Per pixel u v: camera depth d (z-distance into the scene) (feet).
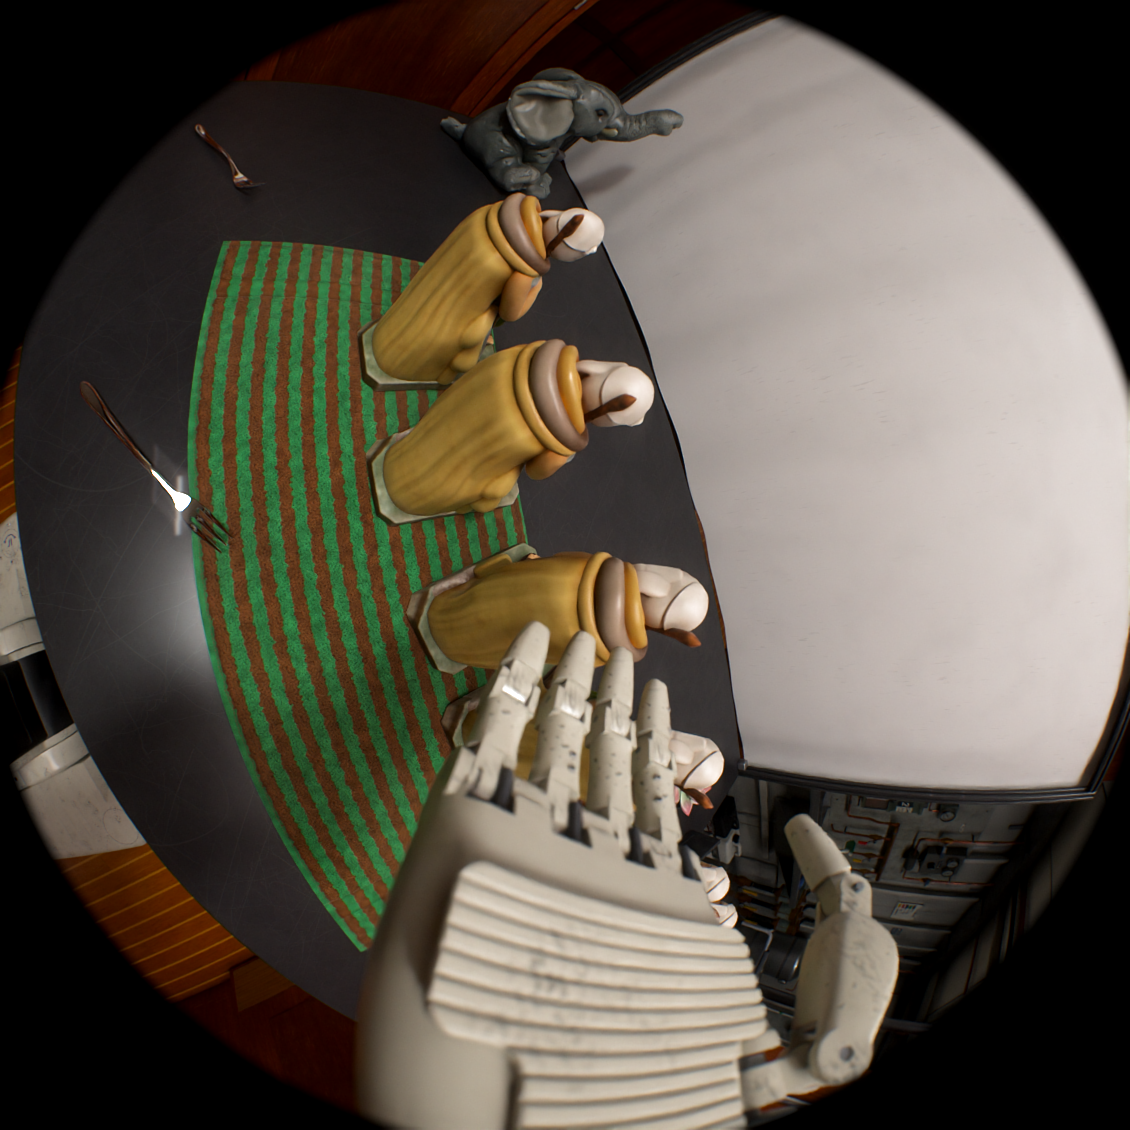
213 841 0.511
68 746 0.548
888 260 0.916
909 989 2.715
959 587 1.163
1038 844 1.394
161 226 0.389
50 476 0.313
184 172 0.361
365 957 0.669
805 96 0.644
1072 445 0.569
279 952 0.507
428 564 1.010
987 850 2.320
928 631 1.330
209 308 0.569
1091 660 0.599
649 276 1.733
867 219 0.876
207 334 0.580
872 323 1.094
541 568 0.695
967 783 1.196
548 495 1.344
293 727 0.717
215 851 0.505
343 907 0.677
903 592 1.388
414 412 1.002
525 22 0.675
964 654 1.189
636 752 0.416
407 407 0.987
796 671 1.932
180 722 0.533
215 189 0.472
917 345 0.995
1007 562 0.951
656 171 1.371
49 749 0.444
